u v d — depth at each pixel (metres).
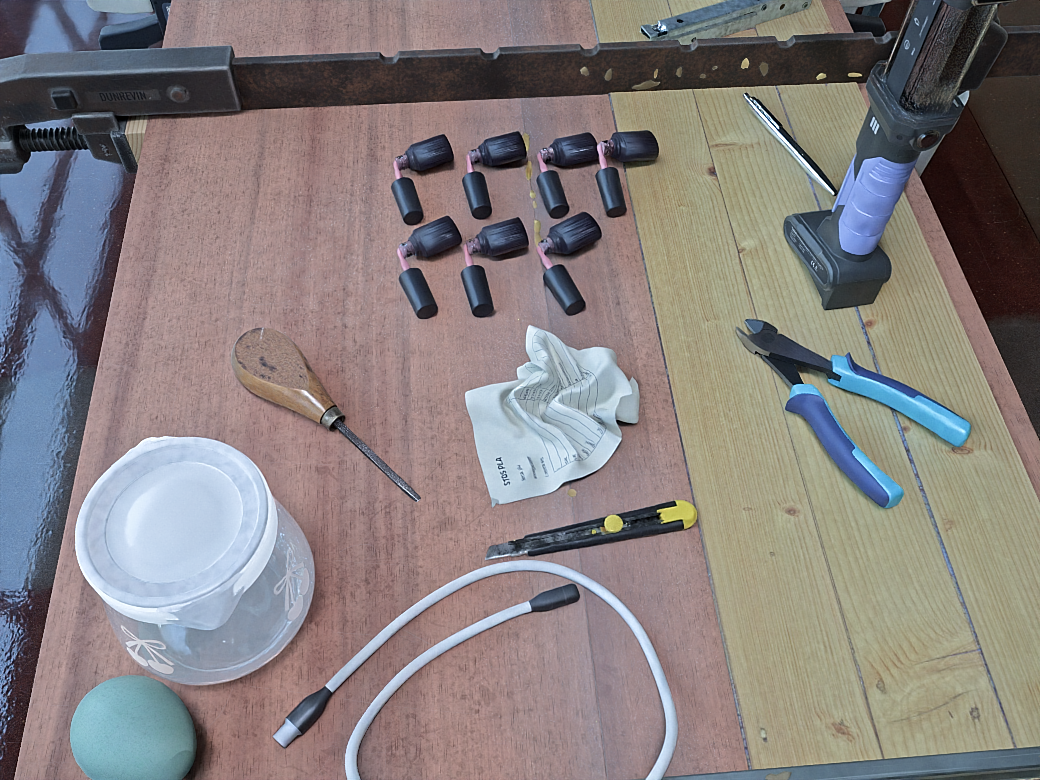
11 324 2.080
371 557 0.627
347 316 0.741
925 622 0.604
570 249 0.759
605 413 0.664
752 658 0.589
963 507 0.650
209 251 0.777
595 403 0.690
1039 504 0.652
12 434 1.923
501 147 0.813
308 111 0.875
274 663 0.587
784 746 0.560
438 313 0.743
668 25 0.910
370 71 0.850
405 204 0.785
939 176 2.377
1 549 1.783
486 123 0.868
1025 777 0.548
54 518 1.820
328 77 0.852
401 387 0.704
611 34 0.940
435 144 0.812
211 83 0.834
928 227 0.802
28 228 2.241
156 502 0.519
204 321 0.736
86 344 2.052
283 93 0.862
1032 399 2.002
